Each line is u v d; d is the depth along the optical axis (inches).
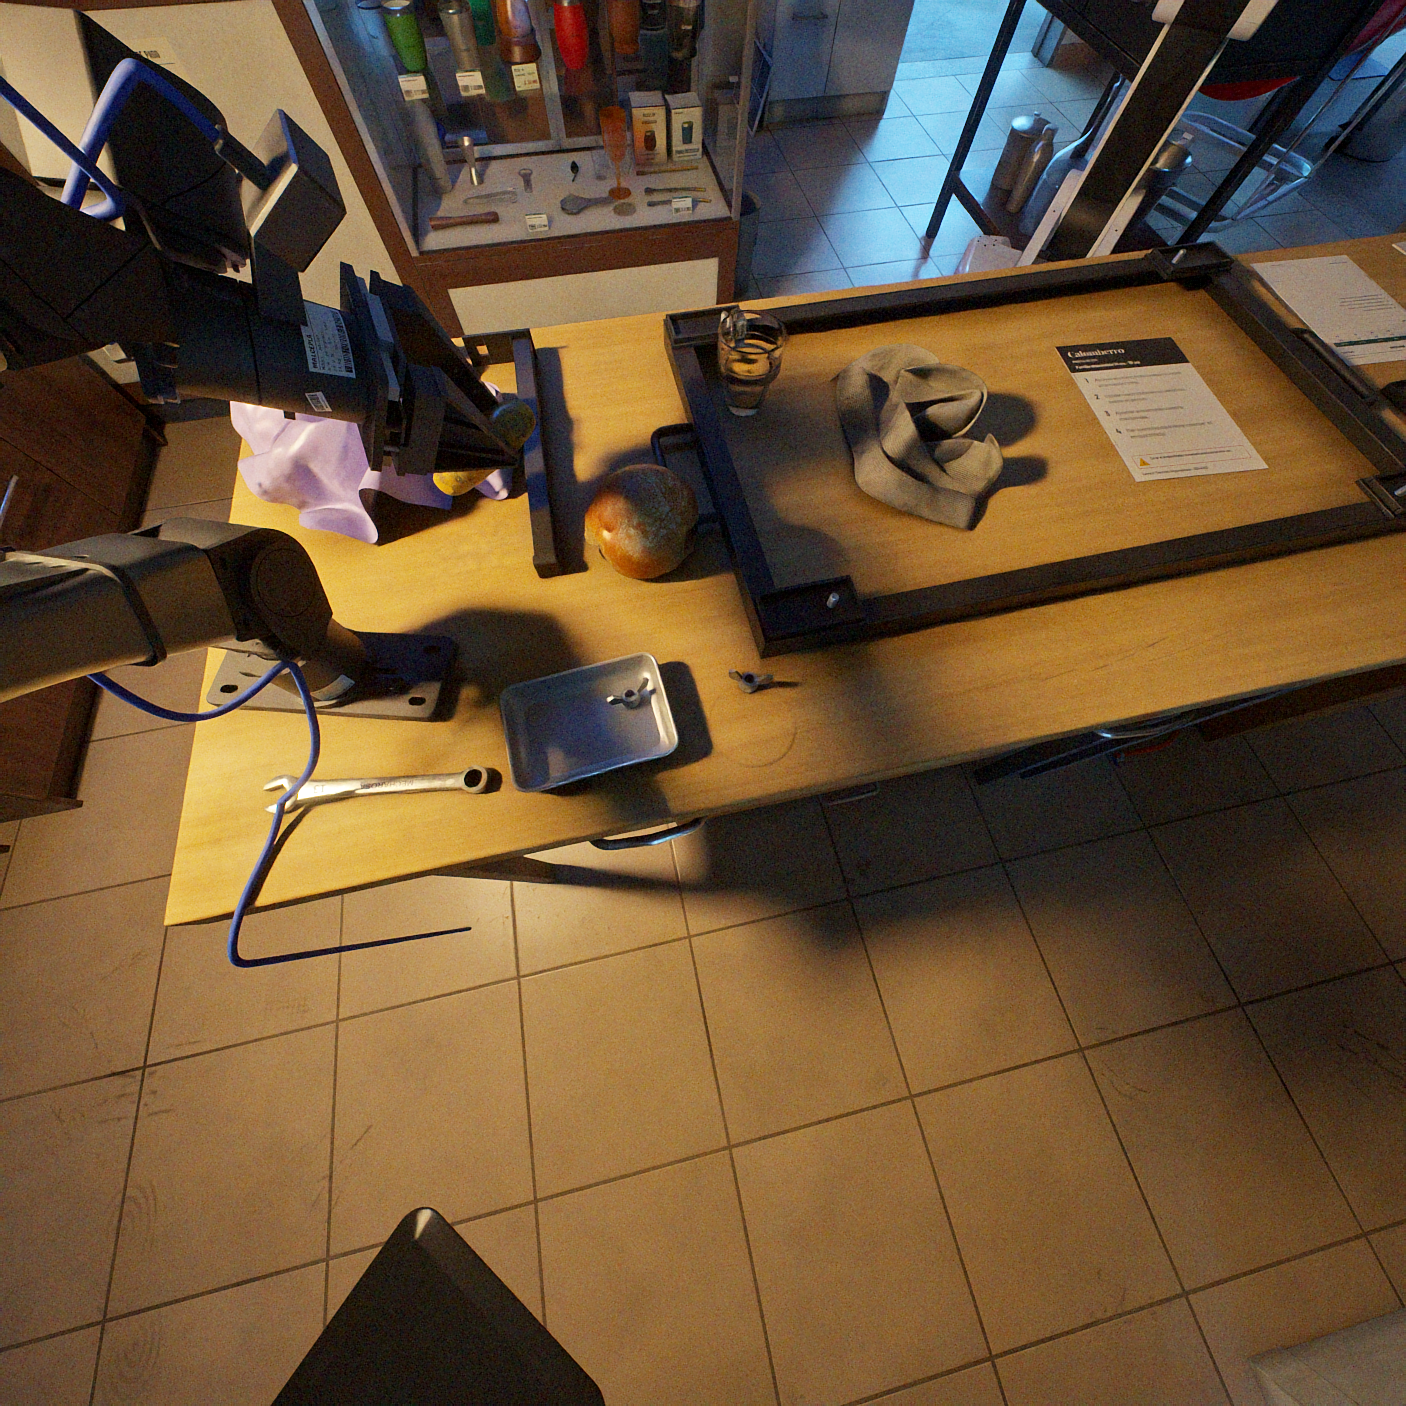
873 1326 35.61
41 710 46.28
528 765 15.08
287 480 17.27
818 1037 42.11
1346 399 20.17
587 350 22.34
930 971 44.02
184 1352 34.83
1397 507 17.68
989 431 20.69
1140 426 20.83
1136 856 47.82
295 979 43.36
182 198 9.33
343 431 16.68
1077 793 50.04
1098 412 21.12
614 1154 39.09
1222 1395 34.49
